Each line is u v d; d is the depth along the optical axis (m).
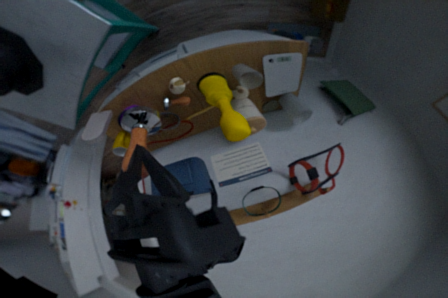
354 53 0.401
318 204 0.369
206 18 0.419
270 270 0.275
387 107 0.370
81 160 0.792
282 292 0.180
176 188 0.084
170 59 0.313
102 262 0.343
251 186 0.481
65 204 0.408
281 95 0.479
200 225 0.051
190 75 0.308
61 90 0.110
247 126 0.239
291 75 0.346
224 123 0.247
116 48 0.293
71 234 0.312
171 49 0.583
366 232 0.196
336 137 0.459
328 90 0.537
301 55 0.250
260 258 0.322
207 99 0.311
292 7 0.282
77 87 0.141
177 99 0.362
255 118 0.398
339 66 0.694
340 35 0.373
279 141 0.532
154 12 0.265
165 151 0.653
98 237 0.498
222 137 0.606
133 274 0.579
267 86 0.396
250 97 0.465
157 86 0.306
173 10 0.294
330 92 0.527
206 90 0.309
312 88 0.623
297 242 0.318
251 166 0.514
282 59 0.274
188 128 0.562
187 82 0.324
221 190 0.501
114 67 0.444
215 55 0.257
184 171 0.403
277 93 0.441
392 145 0.288
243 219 0.413
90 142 0.231
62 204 0.510
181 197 0.079
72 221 0.397
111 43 0.248
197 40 0.447
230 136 0.243
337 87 0.477
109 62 0.368
